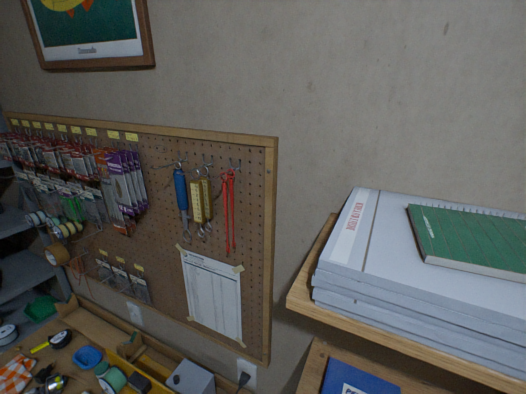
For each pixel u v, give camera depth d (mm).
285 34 439
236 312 746
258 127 525
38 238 1295
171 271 823
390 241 304
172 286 853
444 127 387
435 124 391
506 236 297
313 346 639
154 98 621
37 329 1267
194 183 558
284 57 453
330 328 637
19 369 989
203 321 844
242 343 789
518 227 317
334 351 627
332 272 269
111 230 898
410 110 398
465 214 348
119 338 1124
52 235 1147
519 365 214
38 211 1019
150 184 712
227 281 713
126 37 582
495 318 212
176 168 609
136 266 910
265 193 546
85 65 663
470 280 243
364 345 608
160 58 571
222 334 824
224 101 538
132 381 789
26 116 868
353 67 412
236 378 927
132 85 637
